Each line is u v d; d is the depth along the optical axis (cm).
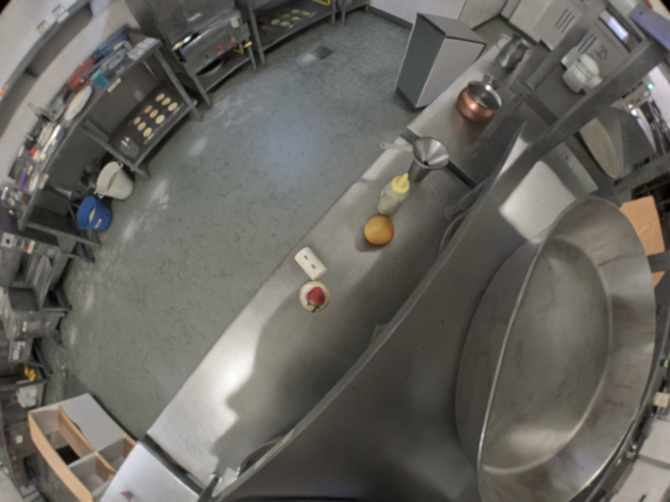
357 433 26.2
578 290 29.3
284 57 180.3
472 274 29.4
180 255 152.4
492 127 58.3
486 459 25.2
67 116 72.1
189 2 80.7
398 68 180.9
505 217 30.7
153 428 57.8
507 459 25.1
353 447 25.9
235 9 112.5
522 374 27.3
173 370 140.8
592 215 23.1
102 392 133.1
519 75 38.7
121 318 144.1
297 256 63.4
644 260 19.5
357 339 64.7
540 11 149.4
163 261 151.5
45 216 107.6
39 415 63.5
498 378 16.6
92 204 140.6
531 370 27.4
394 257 68.1
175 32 93.5
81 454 81.3
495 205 30.9
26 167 63.8
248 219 157.0
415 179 69.0
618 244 23.6
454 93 78.3
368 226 63.8
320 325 65.0
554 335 28.2
